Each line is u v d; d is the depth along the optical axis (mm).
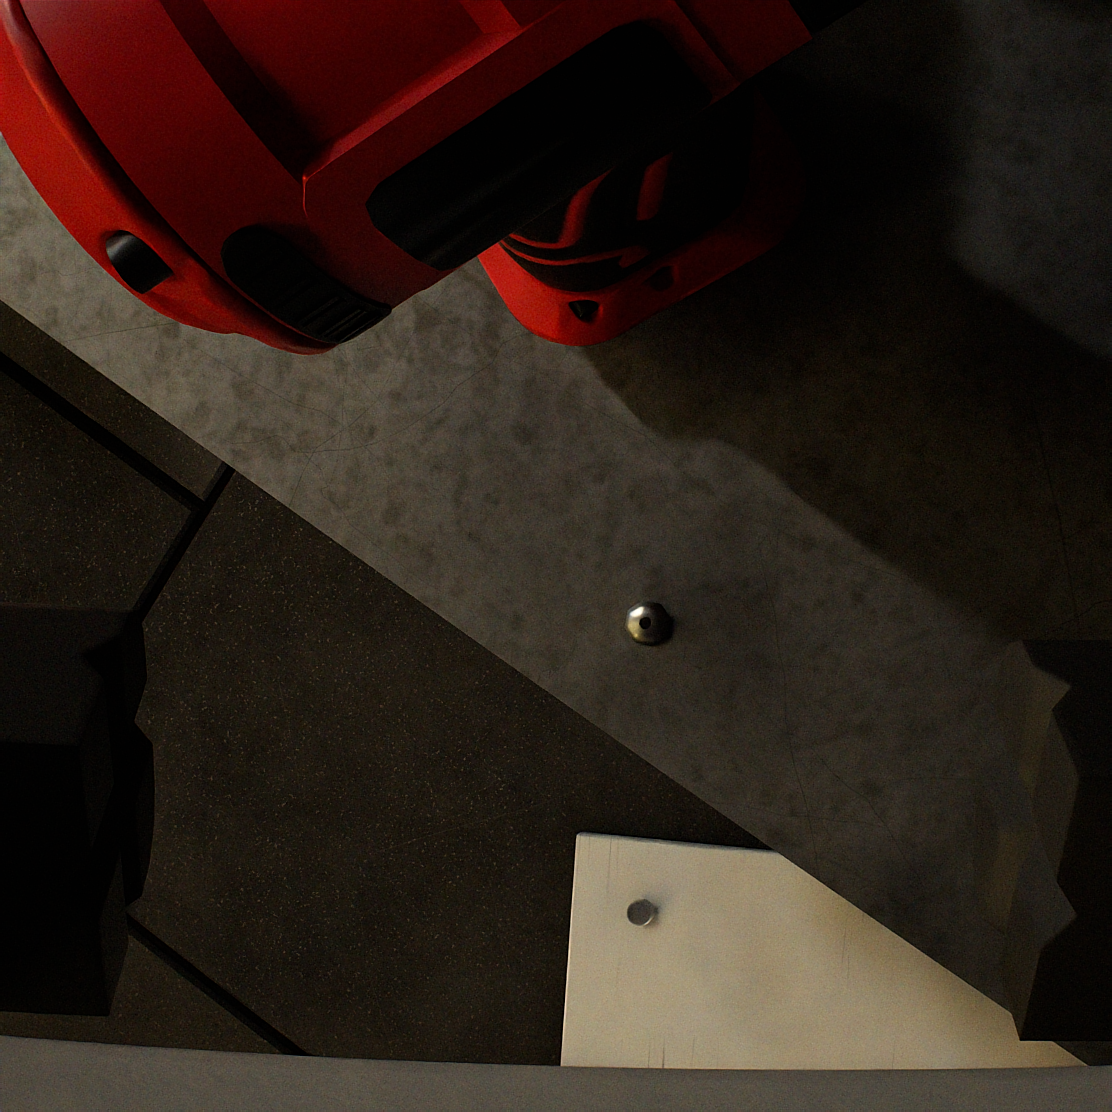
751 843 1346
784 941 1327
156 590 1460
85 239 240
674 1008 1346
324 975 1424
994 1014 1292
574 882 1363
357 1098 61
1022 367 405
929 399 409
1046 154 403
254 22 220
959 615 408
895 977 1309
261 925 1436
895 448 411
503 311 432
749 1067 1333
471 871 1395
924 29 409
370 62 222
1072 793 96
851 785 414
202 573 1445
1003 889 111
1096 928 100
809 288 415
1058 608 403
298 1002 1429
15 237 462
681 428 422
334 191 230
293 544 1426
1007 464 406
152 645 1455
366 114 226
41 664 101
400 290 254
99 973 101
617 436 426
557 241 351
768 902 1330
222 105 222
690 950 1343
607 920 1357
